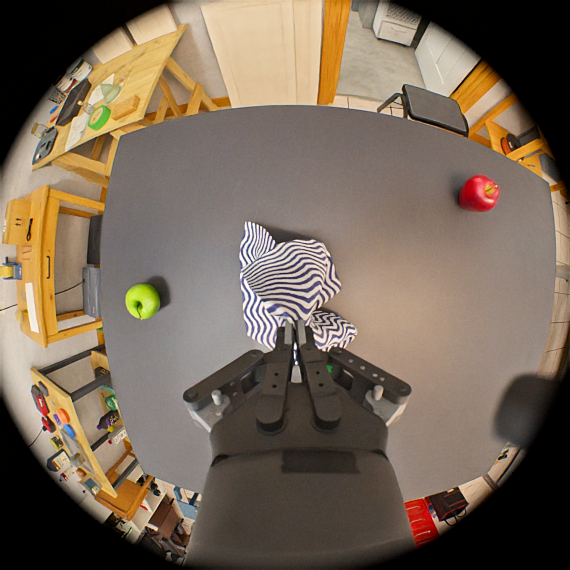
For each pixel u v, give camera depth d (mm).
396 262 368
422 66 933
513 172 311
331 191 371
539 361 329
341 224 373
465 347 361
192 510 764
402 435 388
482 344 355
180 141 391
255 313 397
